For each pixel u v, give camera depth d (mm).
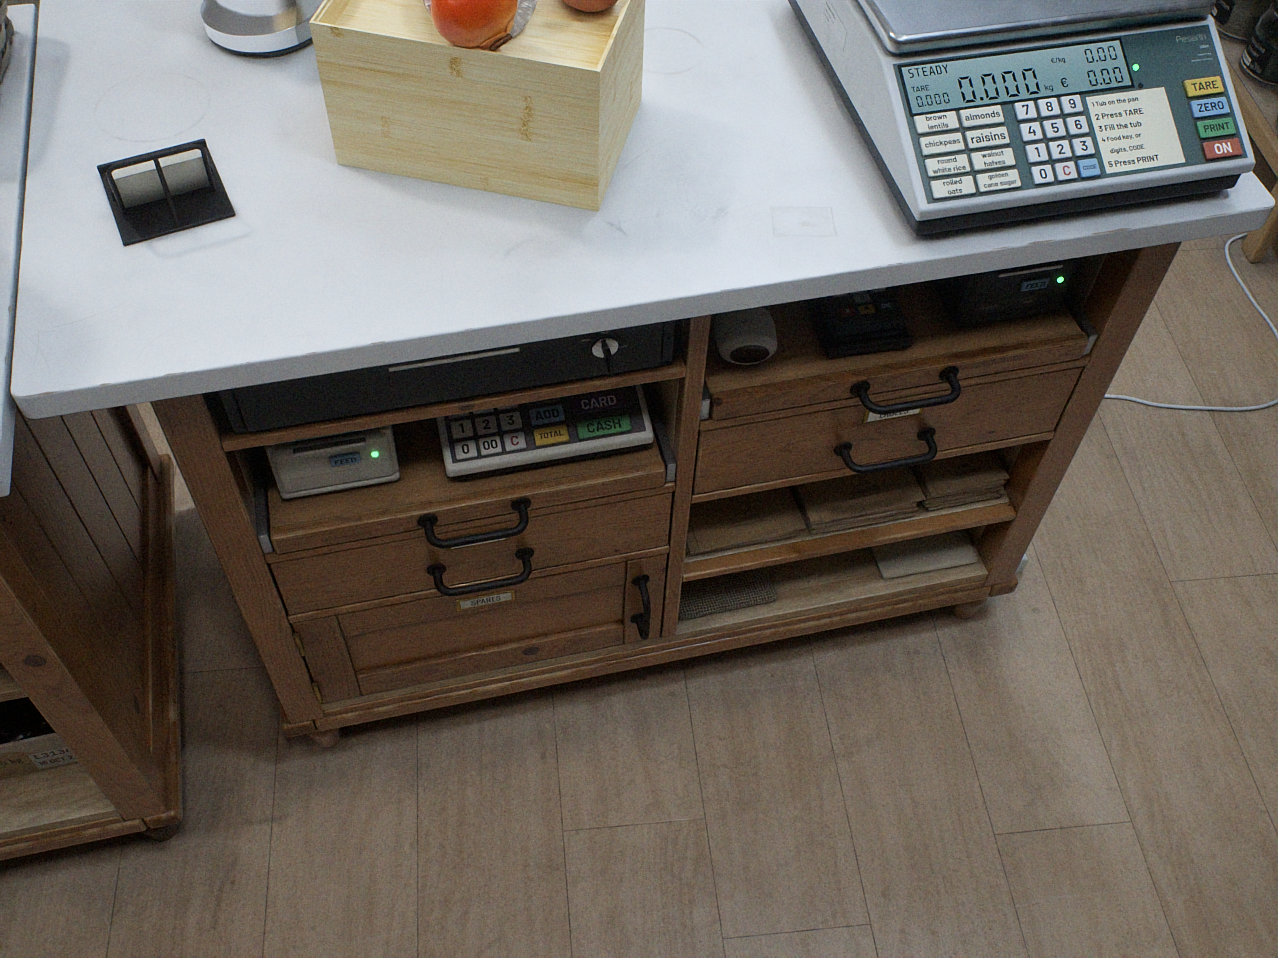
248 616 1386
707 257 1113
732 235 1131
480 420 1318
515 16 1079
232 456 1210
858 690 1784
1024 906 1605
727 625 1668
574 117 1068
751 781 1698
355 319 1057
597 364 1189
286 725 1600
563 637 1589
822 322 1334
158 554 1741
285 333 1045
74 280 1076
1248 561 1935
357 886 1599
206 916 1571
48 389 1002
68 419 1439
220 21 1250
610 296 1081
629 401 1345
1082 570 1917
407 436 1371
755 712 1760
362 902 1587
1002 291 1307
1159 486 2018
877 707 1769
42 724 1500
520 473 1345
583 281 1091
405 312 1063
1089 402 1441
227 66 1262
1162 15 1138
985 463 1609
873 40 1127
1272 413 2118
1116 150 1122
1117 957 1570
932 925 1588
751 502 1589
